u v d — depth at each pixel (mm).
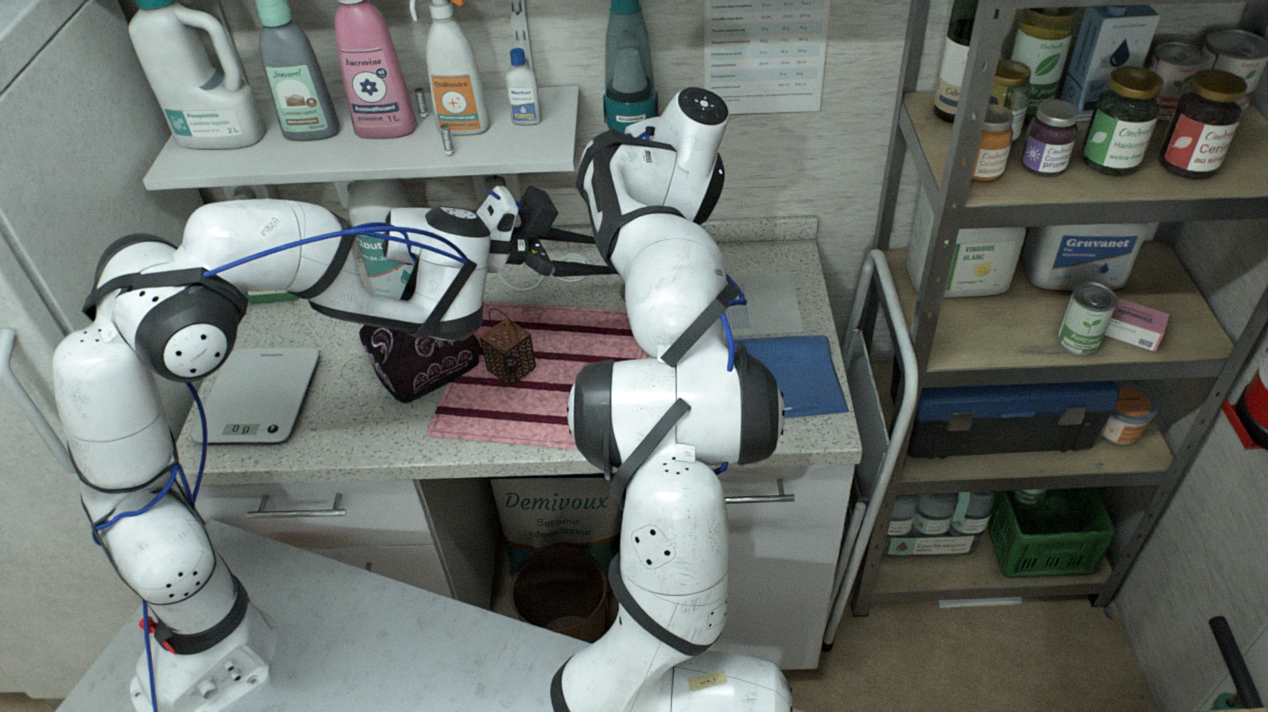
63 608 1775
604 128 1764
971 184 1501
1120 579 2208
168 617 1314
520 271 1892
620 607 982
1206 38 1649
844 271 2011
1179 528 1993
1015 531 2143
